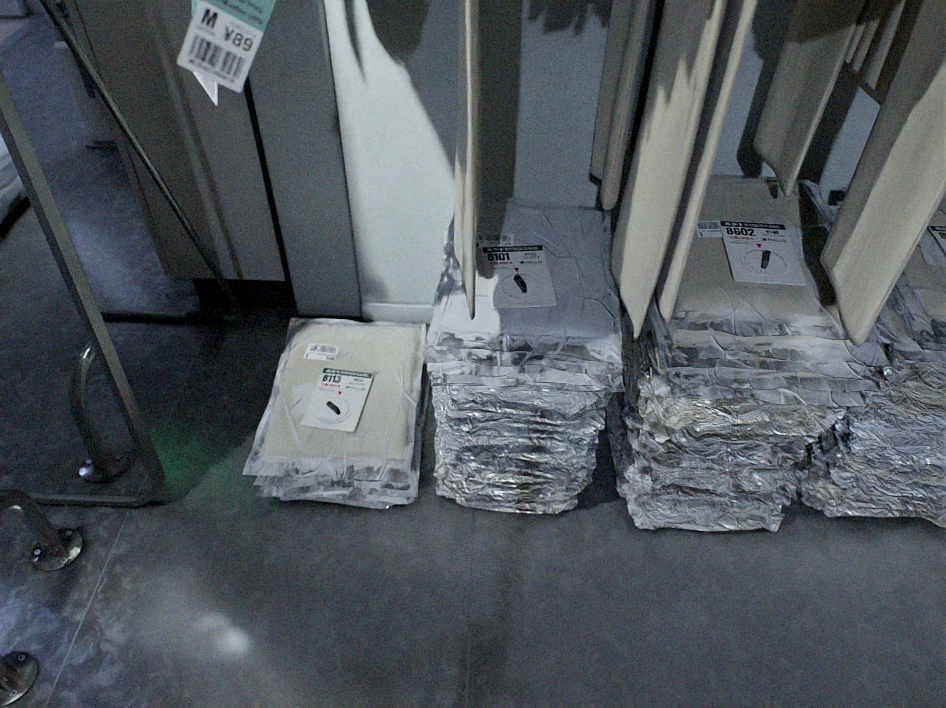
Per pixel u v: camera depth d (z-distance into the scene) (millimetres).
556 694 1046
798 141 986
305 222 1437
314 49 1194
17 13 2839
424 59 1199
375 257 1493
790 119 1021
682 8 660
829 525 1251
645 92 979
